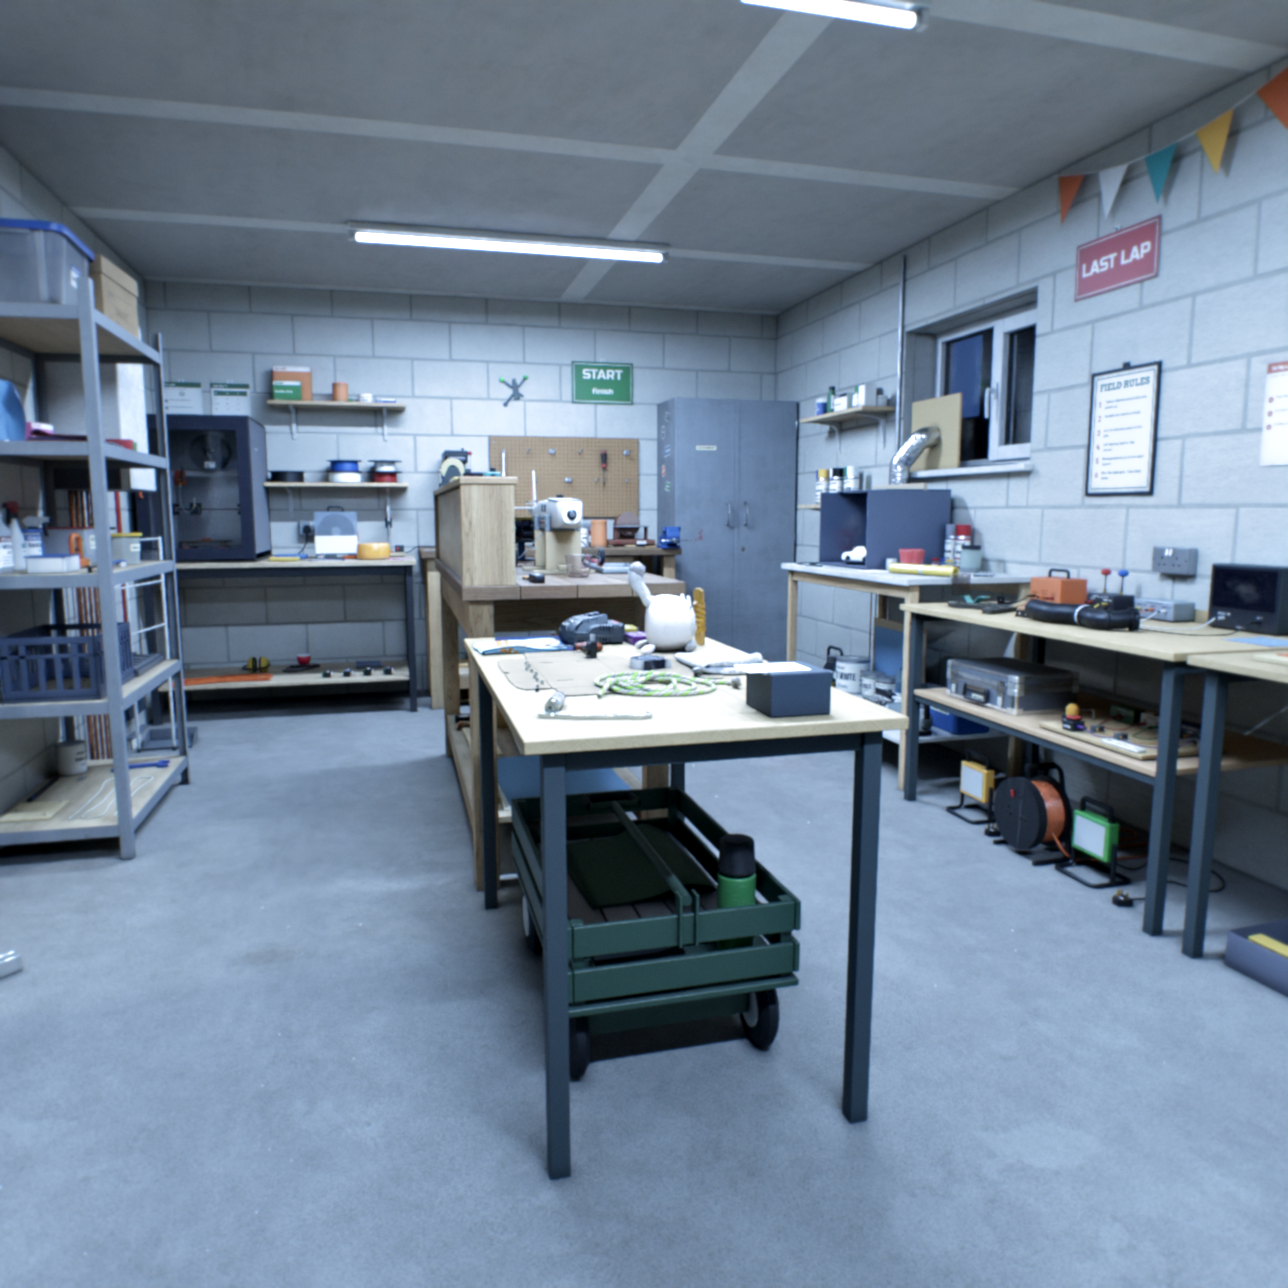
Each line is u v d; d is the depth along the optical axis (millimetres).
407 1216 1449
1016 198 3746
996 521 3962
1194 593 2982
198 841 3127
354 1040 1942
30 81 2737
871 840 1604
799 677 1551
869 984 1642
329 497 5534
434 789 3729
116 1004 2077
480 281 5203
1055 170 3492
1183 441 3002
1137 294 3161
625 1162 1575
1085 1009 2058
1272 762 2487
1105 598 3173
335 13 2388
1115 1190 1499
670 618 2235
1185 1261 1350
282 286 5285
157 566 3420
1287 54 2572
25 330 3047
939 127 3110
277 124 3075
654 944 1712
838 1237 1406
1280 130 2618
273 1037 1951
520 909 2595
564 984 1490
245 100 2892
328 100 2900
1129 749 2525
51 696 2872
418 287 5334
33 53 2568
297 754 4269
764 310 5956
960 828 3258
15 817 2971
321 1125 1668
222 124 3070
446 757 4220
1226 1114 1687
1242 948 2204
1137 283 3158
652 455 6014
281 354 5362
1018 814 2971
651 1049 1912
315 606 5596
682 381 6002
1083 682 3490
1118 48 2560
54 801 3140
